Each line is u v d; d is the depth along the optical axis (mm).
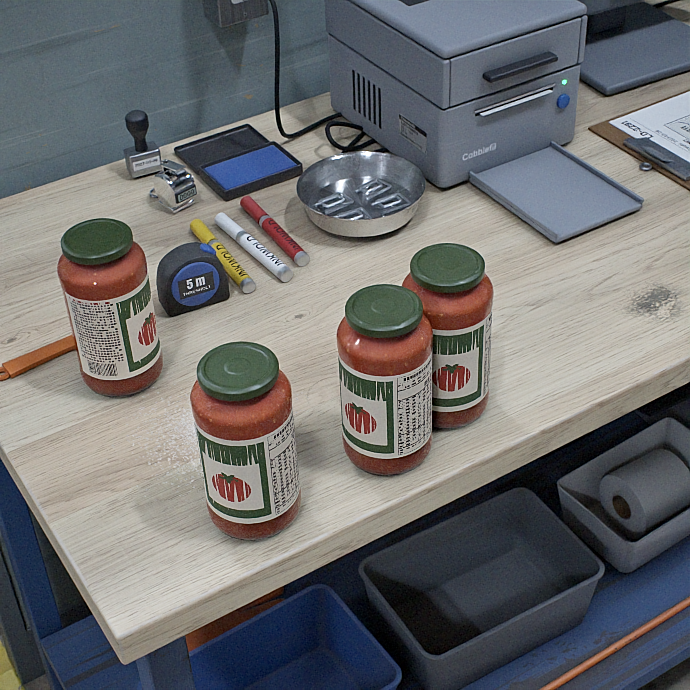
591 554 1797
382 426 1076
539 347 1256
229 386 971
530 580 1914
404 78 1462
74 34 1494
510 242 1404
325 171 1486
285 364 1251
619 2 1702
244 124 1624
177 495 1114
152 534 1078
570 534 1829
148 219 1471
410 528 2011
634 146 1538
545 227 1394
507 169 1503
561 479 1960
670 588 1895
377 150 1564
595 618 1856
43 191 1530
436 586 1907
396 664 1661
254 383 970
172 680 1125
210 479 1030
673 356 1237
